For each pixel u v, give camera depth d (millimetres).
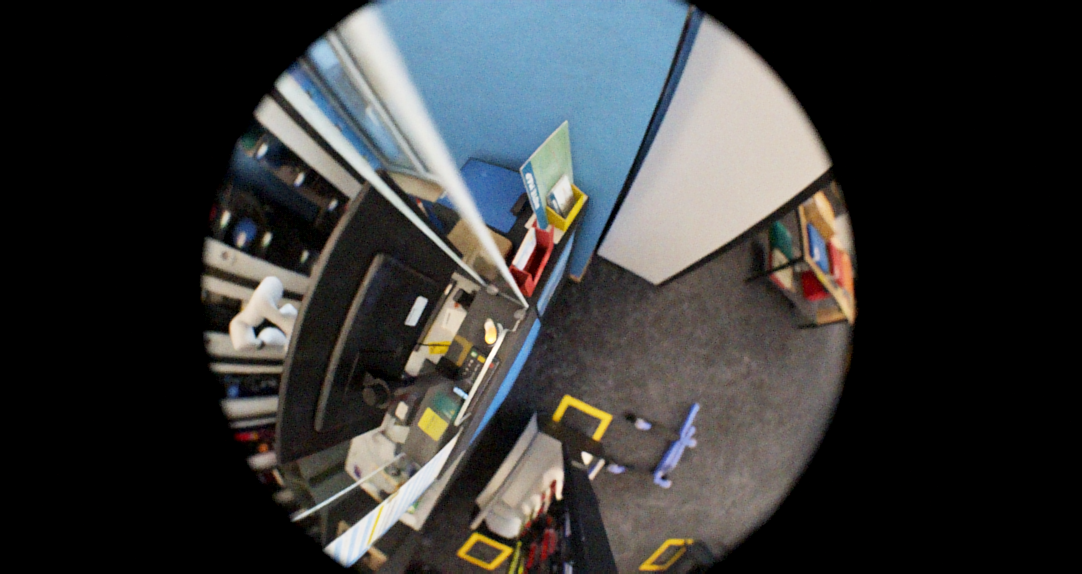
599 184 631
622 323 1551
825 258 660
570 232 644
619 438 1359
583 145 514
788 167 296
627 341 1519
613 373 1478
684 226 869
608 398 1441
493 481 1241
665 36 157
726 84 256
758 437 1133
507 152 686
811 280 1023
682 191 705
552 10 188
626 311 1567
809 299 1106
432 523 1250
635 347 1503
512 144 635
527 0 174
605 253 1573
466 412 531
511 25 240
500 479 1242
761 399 1229
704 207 696
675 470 1222
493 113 527
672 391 1394
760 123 273
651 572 866
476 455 1415
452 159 870
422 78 440
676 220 870
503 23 237
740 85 229
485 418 855
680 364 1433
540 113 469
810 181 254
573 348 1545
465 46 312
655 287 1584
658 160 649
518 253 487
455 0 181
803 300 1120
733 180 500
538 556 520
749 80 198
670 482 1100
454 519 1263
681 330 1490
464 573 1048
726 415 1268
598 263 1665
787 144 247
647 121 349
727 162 463
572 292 1634
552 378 1511
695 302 1523
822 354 1131
